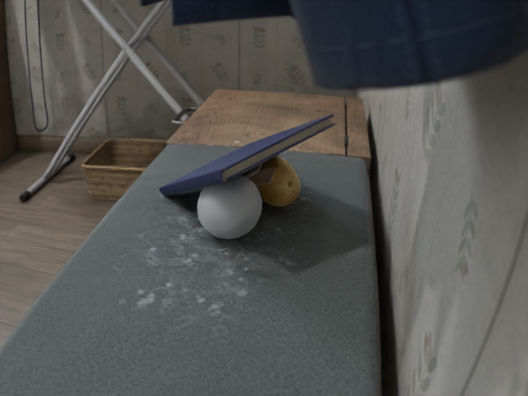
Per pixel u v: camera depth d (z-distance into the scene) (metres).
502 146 0.186
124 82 1.715
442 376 0.238
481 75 0.217
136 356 0.336
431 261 0.309
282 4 0.218
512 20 0.127
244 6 0.209
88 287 0.406
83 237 1.310
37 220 1.386
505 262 0.172
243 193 0.457
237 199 0.451
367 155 0.698
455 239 0.254
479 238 0.210
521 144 0.163
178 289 0.410
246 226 0.462
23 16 1.642
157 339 0.354
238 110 0.882
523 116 0.161
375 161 0.776
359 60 0.151
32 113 1.837
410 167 0.429
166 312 0.383
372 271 0.443
